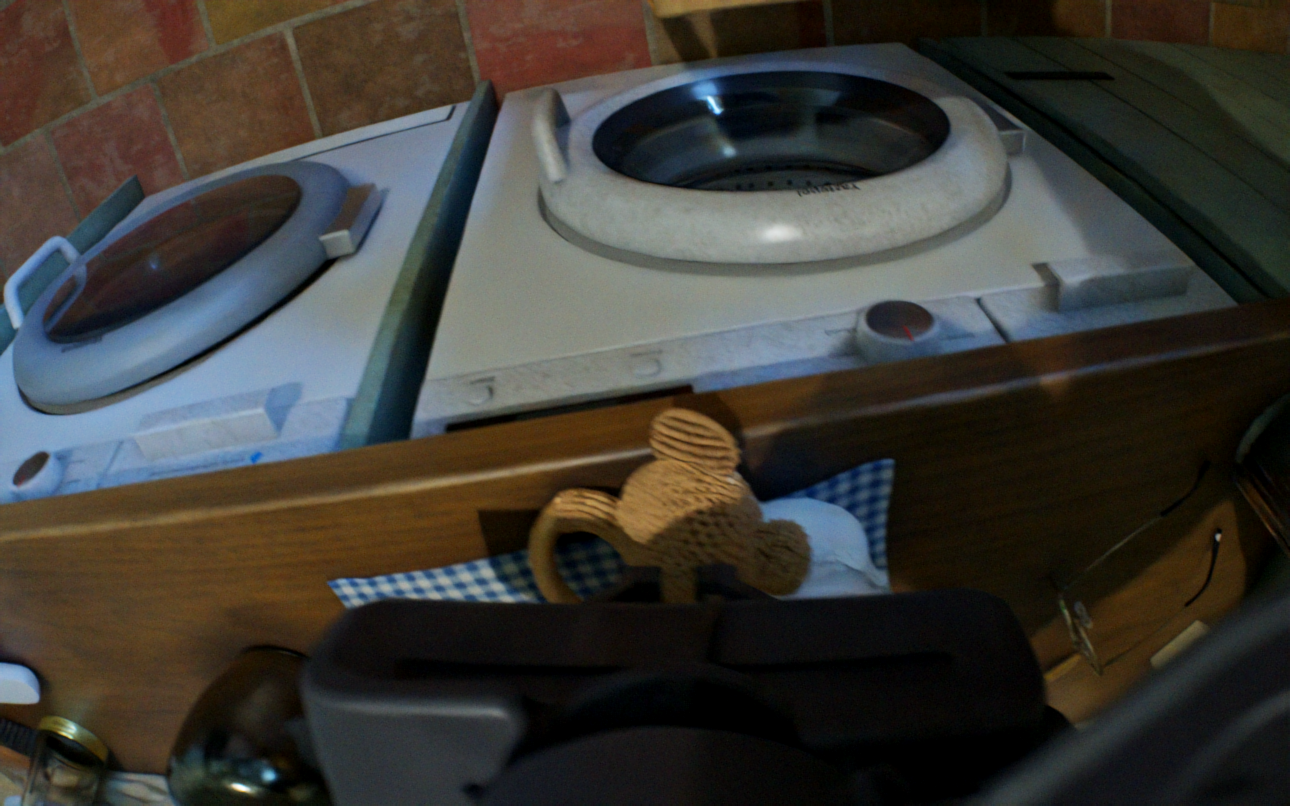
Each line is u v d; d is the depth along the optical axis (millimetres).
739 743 123
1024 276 518
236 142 1093
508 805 118
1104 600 456
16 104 968
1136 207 620
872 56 1004
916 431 345
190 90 1026
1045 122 760
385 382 500
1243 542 444
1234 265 494
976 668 178
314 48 1020
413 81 1073
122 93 1006
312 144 1067
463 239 690
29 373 584
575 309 564
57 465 493
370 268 678
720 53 1085
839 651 195
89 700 468
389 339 534
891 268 548
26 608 397
